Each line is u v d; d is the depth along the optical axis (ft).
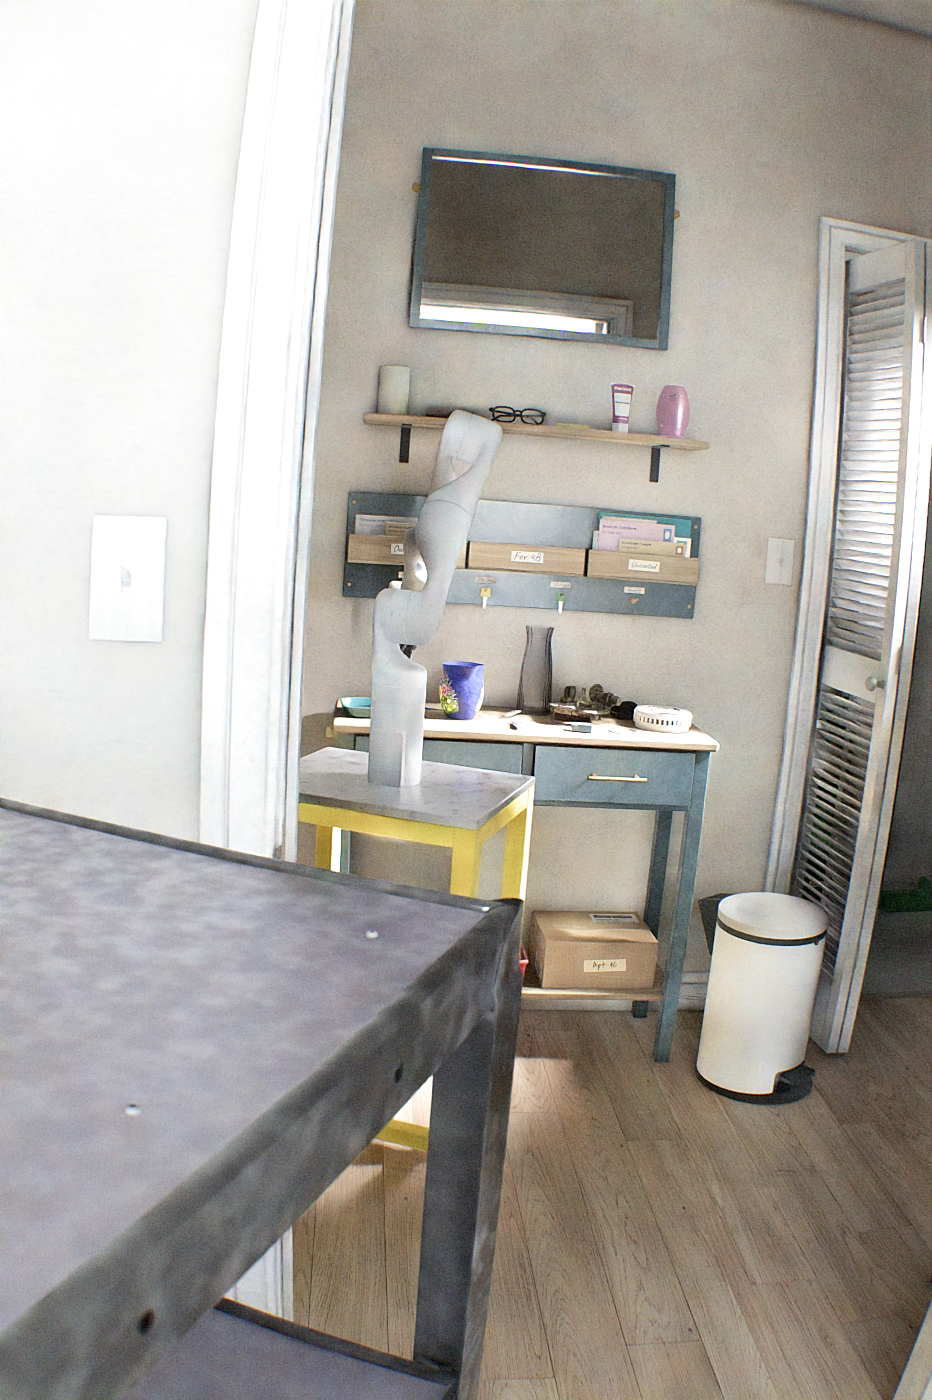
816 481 8.992
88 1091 1.375
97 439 3.238
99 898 2.071
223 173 3.113
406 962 1.910
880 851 8.571
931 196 8.640
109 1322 0.973
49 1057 1.449
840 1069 8.684
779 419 8.934
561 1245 6.311
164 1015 1.624
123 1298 0.997
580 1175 7.109
